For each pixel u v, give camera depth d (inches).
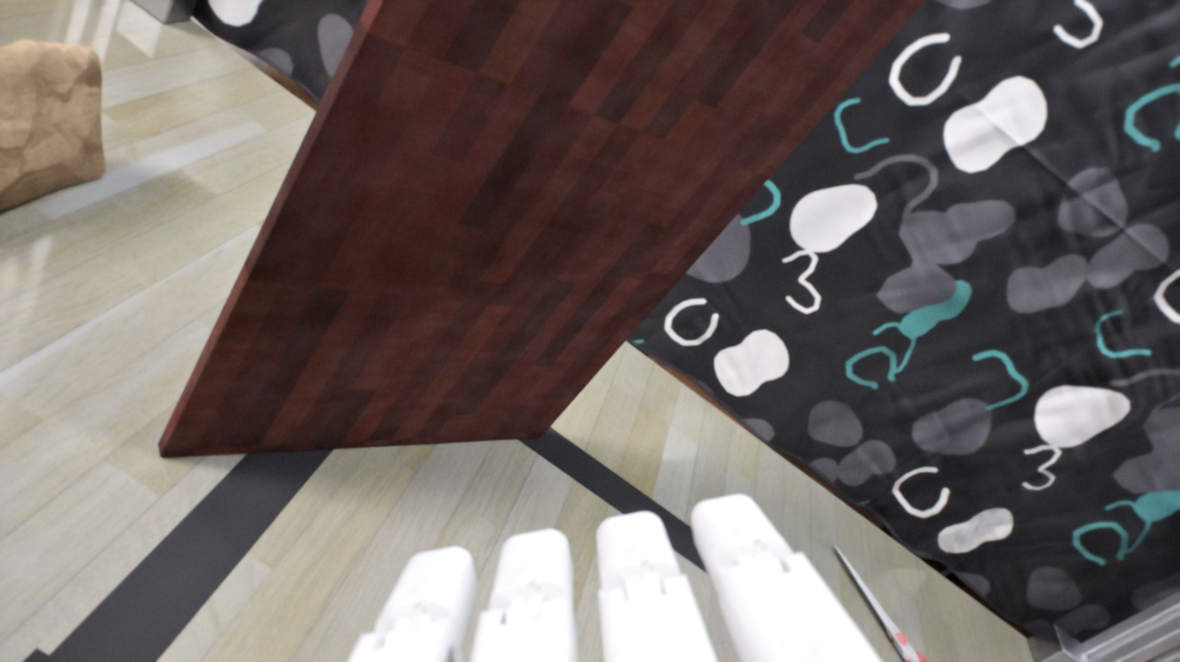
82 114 19.27
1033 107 24.54
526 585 5.37
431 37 11.80
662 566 5.39
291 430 17.83
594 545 22.19
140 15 27.21
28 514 14.32
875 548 31.25
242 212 23.27
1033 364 28.25
